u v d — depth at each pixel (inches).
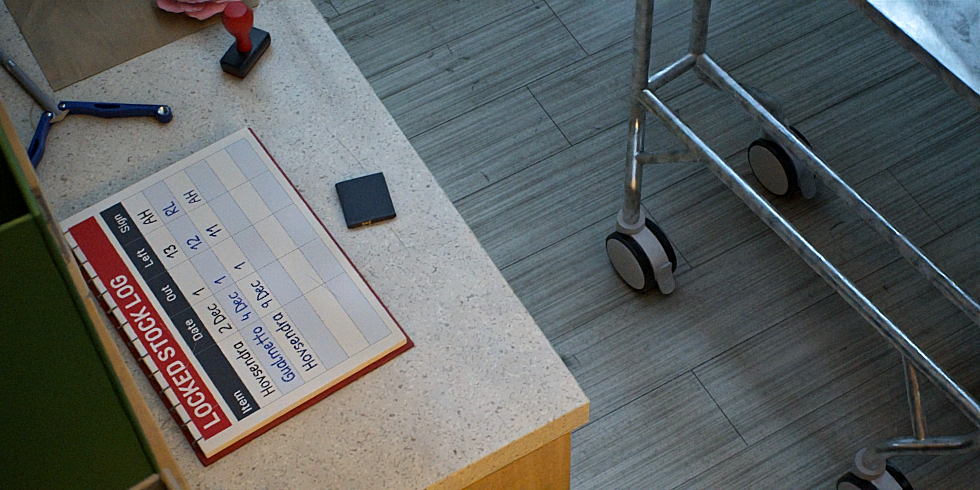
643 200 104.40
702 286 100.76
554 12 113.32
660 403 96.28
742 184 91.66
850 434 95.03
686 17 112.96
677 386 96.90
